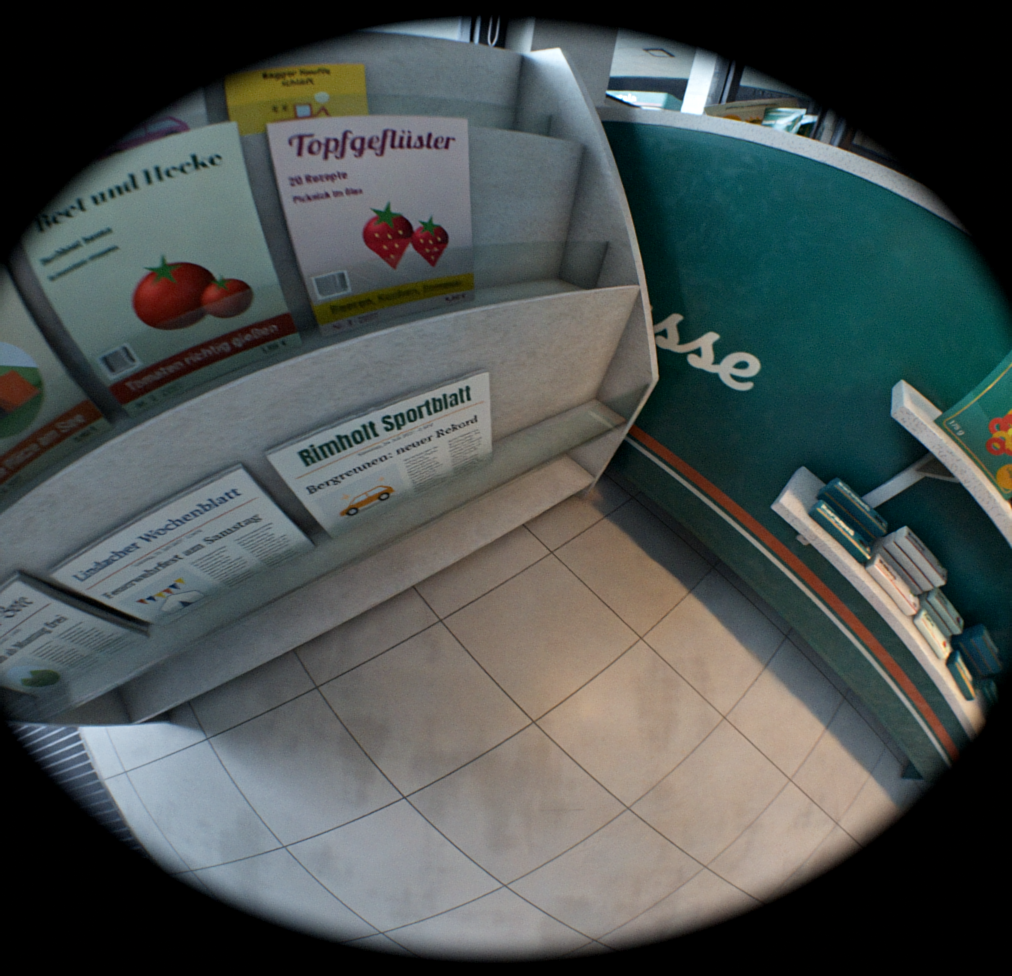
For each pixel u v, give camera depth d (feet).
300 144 0.546
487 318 1.064
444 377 1.188
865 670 1.438
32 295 0.379
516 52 0.685
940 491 0.850
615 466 2.668
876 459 1.080
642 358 1.628
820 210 0.684
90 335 0.577
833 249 0.760
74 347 0.599
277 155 0.541
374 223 0.894
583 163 1.063
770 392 1.383
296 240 0.799
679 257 1.304
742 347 1.368
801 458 1.416
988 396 0.423
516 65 0.712
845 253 0.733
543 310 1.176
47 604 0.587
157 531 0.813
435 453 1.397
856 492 1.229
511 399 1.554
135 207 0.417
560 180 1.120
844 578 1.446
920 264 0.519
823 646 1.716
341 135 0.580
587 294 1.225
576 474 2.560
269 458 0.940
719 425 1.733
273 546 1.183
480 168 0.926
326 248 0.877
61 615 0.642
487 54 0.616
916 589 0.922
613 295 1.316
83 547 0.668
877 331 0.821
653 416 2.088
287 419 0.920
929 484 0.890
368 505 1.368
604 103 1.092
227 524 0.984
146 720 1.258
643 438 2.266
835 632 1.600
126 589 0.827
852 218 0.611
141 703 1.234
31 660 0.571
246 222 0.661
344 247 0.908
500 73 0.745
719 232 1.071
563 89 0.763
